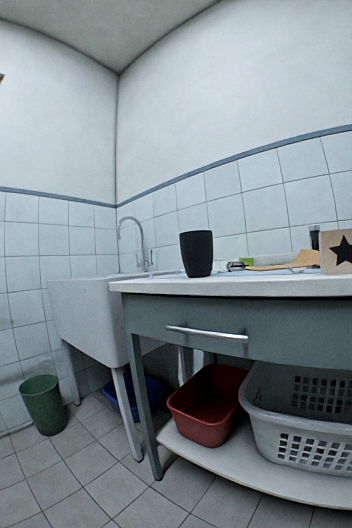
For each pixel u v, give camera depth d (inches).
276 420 14.51
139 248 52.99
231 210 36.28
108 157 56.48
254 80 29.96
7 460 19.88
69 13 26.87
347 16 13.83
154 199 48.49
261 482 14.08
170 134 44.14
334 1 13.39
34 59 31.73
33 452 23.89
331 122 23.43
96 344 26.72
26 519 10.31
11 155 33.23
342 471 11.28
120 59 50.52
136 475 22.88
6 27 20.47
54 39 34.32
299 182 28.30
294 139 27.57
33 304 38.13
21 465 20.01
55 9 23.61
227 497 18.09
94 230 52.63
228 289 12.74
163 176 46.31
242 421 24.66
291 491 11.95
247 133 32.71
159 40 44.39
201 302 14.65
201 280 14.64
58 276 43.62
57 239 43.72
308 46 21.71
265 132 30.62
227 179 36.21
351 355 8.55
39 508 13.09
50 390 30.98
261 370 25.45
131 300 19.87
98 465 24.19
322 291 9.25
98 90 51.41
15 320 34.43
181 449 20.59
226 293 12.84
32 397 28.18
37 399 28.60
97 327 25.58
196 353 43.43
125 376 47.83
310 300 10.05
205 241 17.27
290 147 28.34
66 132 44.24
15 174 34.60
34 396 28.35
